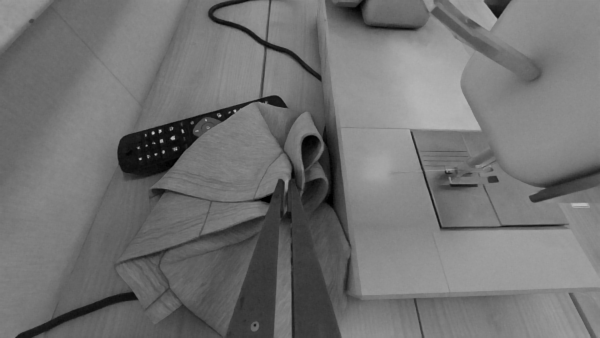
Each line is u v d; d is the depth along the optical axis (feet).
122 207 0.684
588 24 0.209
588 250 0.714
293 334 0.213
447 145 0.628
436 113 0.685
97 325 0.545
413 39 0.867
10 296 0.498
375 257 0.473
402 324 0.586
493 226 0.523
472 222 0.523
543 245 0.508
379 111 0.674
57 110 0.596
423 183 0.566
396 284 0.451
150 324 0.552
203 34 1.118
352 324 0.579
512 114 0.280
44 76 0.564
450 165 0.597
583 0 0.212
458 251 0.490
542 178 0.256
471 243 0.500
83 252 0.618
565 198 0.256
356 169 0.573
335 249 0.566
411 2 0.783
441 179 0.574
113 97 0.783
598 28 0.202
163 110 0.873
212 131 0.700
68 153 0.626
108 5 0.759
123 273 0.564
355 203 0.528
